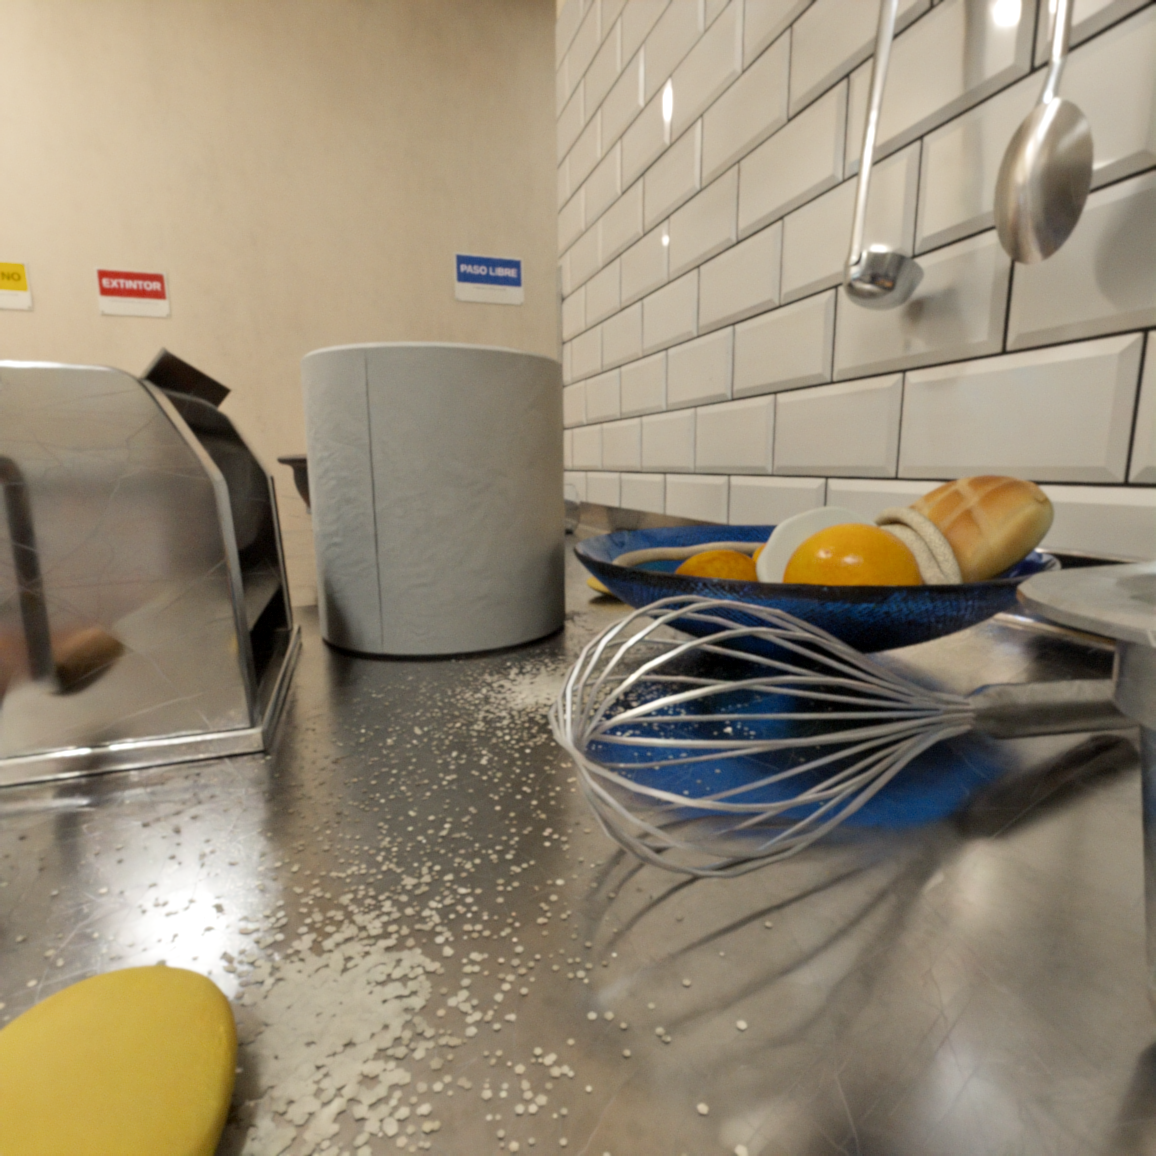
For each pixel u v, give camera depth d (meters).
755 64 0.807
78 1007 0.131
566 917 0.181
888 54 0.542
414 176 2.448
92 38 2.084
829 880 0.196
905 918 0.180
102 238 2.174
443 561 0.415
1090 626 0.114
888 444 0.642
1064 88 0.467
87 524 0.252
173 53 2.157
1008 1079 0.133
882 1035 0.143
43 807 0.242
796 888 0.193
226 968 0.164
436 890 0.193
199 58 2.181
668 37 1.003
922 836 0.219
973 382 0.550
